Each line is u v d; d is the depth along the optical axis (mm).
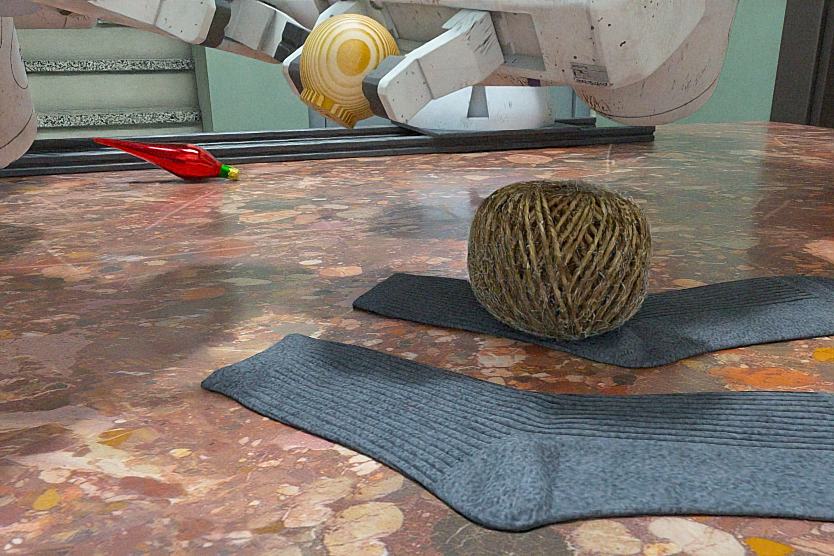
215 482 208
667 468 208
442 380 264
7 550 180
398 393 254
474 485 201
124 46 2847
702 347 293
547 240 270
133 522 191
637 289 285
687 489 198
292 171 748
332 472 212
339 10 306
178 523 190
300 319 334
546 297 274
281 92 1629
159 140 899
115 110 2530
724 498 194
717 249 444
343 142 828
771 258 424
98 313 344
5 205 592
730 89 1653
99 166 751
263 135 939
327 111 268
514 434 226
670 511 191
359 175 720
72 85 2589
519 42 264
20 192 647
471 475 205
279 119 1645
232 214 552
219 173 689
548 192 286
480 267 293
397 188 651
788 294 354
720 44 441
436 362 287
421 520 190
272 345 305
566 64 244
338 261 426
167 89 2693
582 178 693
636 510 191
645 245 283
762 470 206
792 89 1466
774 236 474
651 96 458
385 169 756
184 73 2695
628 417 236
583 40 231
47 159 733
